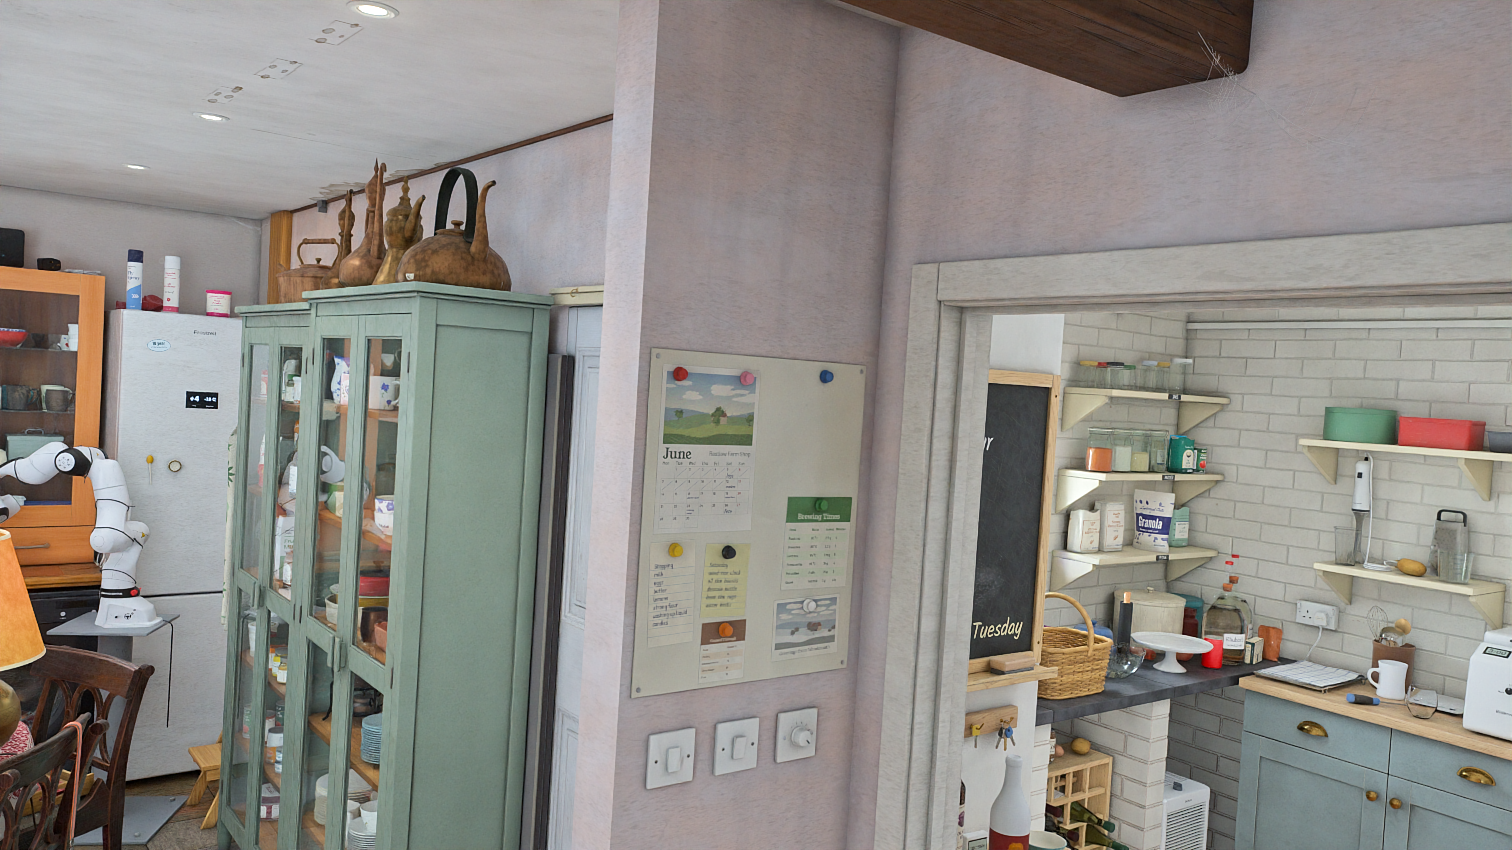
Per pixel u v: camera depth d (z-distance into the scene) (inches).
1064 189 66.80
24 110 127.10
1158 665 162.82
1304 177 55.49
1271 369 179.21
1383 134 52.65
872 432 79.25
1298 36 55.96
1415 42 51.70
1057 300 66.89
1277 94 56.70
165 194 188.12
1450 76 50.51
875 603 78.68
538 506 115.93
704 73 68.58
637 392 67.21
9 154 158.28
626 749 68.49
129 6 85.42
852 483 78.23
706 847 72.76
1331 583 164.52
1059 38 54.24
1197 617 182.49
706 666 71.56
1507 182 48.63
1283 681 160.36
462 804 113.64
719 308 70.46
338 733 122.18
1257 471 180.58
